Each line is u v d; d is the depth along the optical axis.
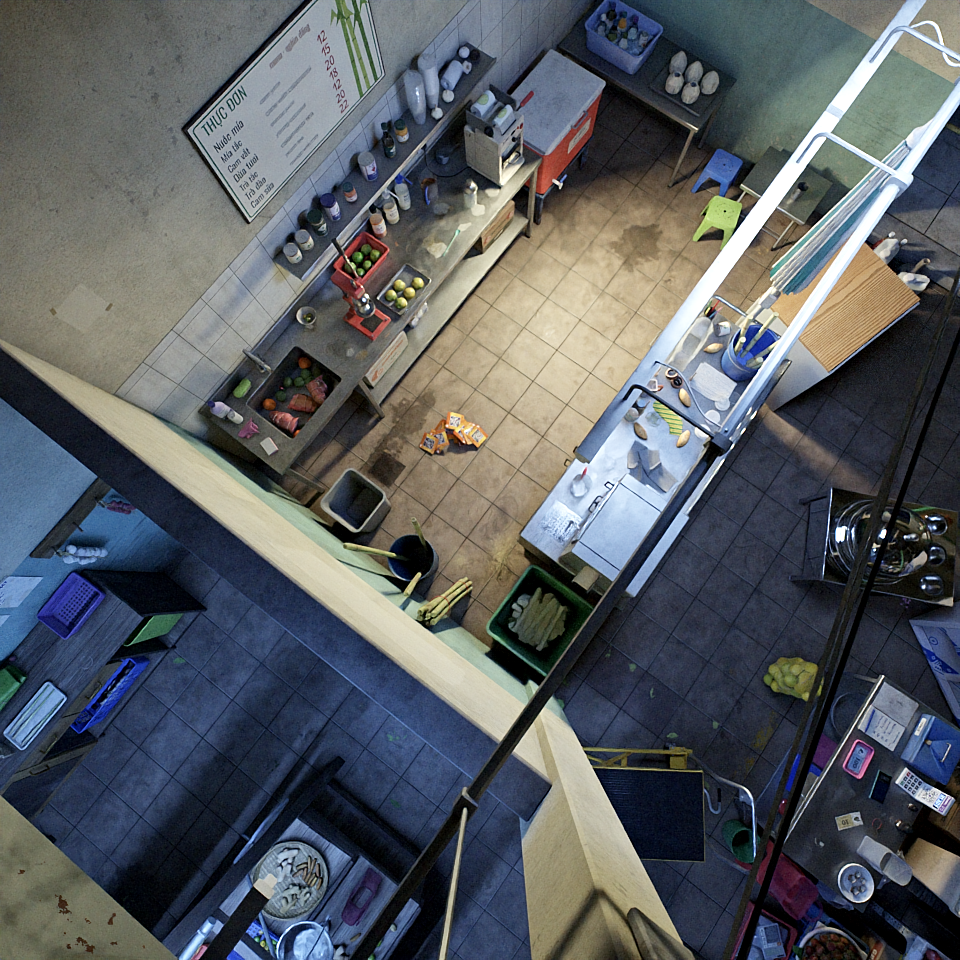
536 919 1.153
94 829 3.766
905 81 3.452
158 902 3.683
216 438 3.615
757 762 3.806
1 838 0.436
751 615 3.983
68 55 1.726
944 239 4.393
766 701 3.877
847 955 3.231
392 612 2.549
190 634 3.992
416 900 3.083
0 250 1.897
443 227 3.613
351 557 3.312
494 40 3.489
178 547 4.046
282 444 3.362
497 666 3.333
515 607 3.644
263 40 2.223
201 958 1.275
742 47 3.873
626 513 2.758
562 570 3.571
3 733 3.127
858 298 3.570
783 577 4.029
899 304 3.561
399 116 3.181
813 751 0.856
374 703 3.898
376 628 2.008
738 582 4.026
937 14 3.105
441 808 3.772
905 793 3.122
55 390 1.868
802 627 3.965
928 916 3.630
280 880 2.949
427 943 3.626
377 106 2.983
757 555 4.059
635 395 1.508
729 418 1.392
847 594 0.928
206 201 2.459
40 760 3.284
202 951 2.904
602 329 4.384
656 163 4.648
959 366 4.304
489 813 3.764
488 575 4.051
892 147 3.805
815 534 3.821
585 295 4.437
